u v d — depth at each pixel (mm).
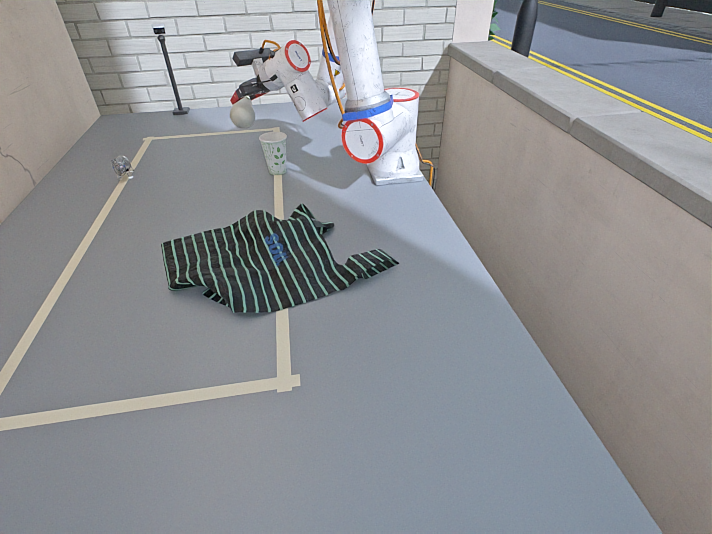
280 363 705
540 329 1693
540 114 1486
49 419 629
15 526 514
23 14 1391
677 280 1038
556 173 1474
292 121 1632
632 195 1149
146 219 1076
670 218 1038
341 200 1137
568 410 627
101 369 701
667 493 1144
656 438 1161
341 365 699
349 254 943
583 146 1321
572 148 1374
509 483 545
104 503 534
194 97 2216
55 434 610
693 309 1004
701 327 988
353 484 547
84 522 517
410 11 2126
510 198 1815
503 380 671
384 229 1021
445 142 2514
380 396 651
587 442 587
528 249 1715
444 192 2629
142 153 1409
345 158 1352
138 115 1717
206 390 665
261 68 1147
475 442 590
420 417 622
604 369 1340
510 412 626
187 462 574
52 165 1459
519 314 1851
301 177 1250
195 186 1215
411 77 2327
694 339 1010
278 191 1183
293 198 1150
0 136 1216
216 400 650
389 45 2208
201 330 767
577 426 606
